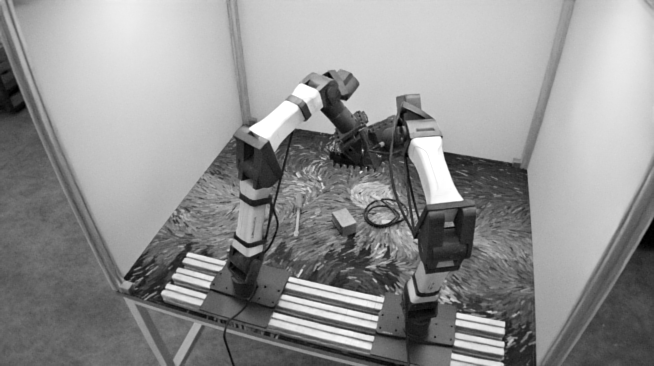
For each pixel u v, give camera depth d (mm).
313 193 1630
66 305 2101
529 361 1111
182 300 1221
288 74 1802
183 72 1464
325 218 1531
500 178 1693
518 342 1156
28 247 2393
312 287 1264
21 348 1893
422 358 1081
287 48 1732
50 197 2732
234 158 1793
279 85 1846
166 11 1307
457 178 1694
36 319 2025
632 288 2168
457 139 1774
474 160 1781
